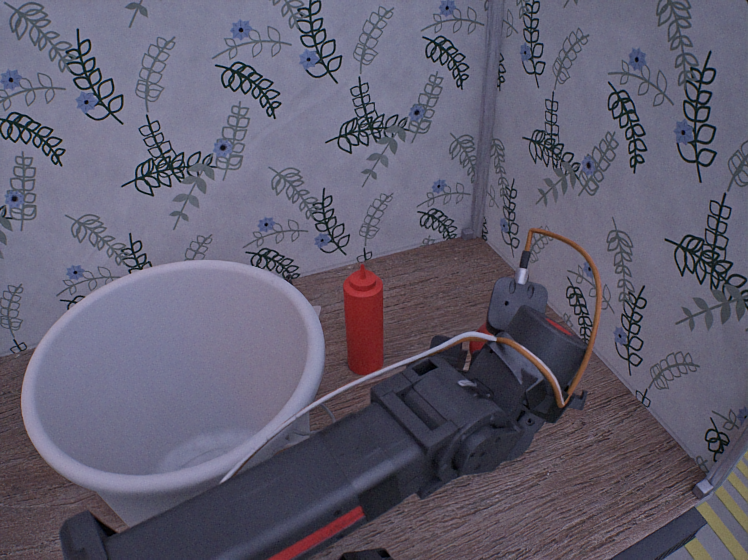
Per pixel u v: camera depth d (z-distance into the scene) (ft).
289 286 1.907
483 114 3.230
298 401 1.515
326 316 3.153
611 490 2.238
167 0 2.226
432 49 2.881
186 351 2.208
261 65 2.585
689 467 2.295
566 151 2.700
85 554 0.839
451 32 2.861
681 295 2.214
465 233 3.694
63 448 1.526
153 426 2.260
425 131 3.175
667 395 2.422
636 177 2.297
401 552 2.063
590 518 2.141
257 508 0.950
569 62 2.482
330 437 1.076
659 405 2.488
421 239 3.647
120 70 2.322
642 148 2.215
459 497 2.252
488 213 3.592
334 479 1.004
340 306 3.219
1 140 2.250
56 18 2.062
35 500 2.176
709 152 1.889
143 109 2.474
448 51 2.924
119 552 0.859
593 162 2.535
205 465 1.346
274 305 1.970
